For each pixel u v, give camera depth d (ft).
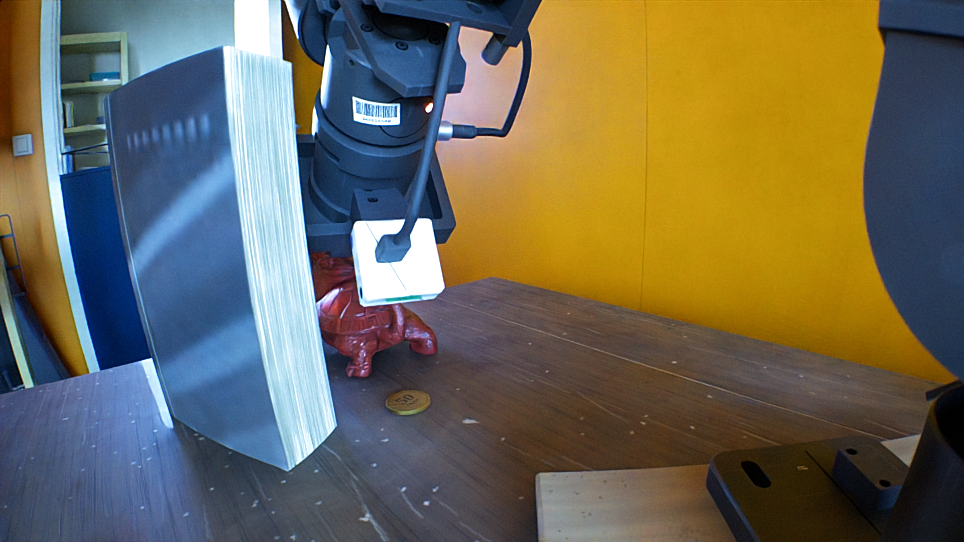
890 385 0.741
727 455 0.501
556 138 1.974
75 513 0.470
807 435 0.631
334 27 0.565
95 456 0.602
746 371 0.865
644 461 0.616
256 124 0.526
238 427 0.628
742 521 0.400
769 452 0.496
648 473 0.531
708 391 0.799
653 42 1.498
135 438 0.666
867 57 0.974
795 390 0.771
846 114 1.060
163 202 0.561
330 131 0.658
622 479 0.524
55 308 5.027
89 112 8.310
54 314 5.026
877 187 0.183
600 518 0.463
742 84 1.285
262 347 0.562
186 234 0.559
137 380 0.884
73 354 5.257
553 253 2.129
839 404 0.705
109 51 8.278
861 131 1.038
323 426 0.692
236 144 0.499
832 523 0.368
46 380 4.516
